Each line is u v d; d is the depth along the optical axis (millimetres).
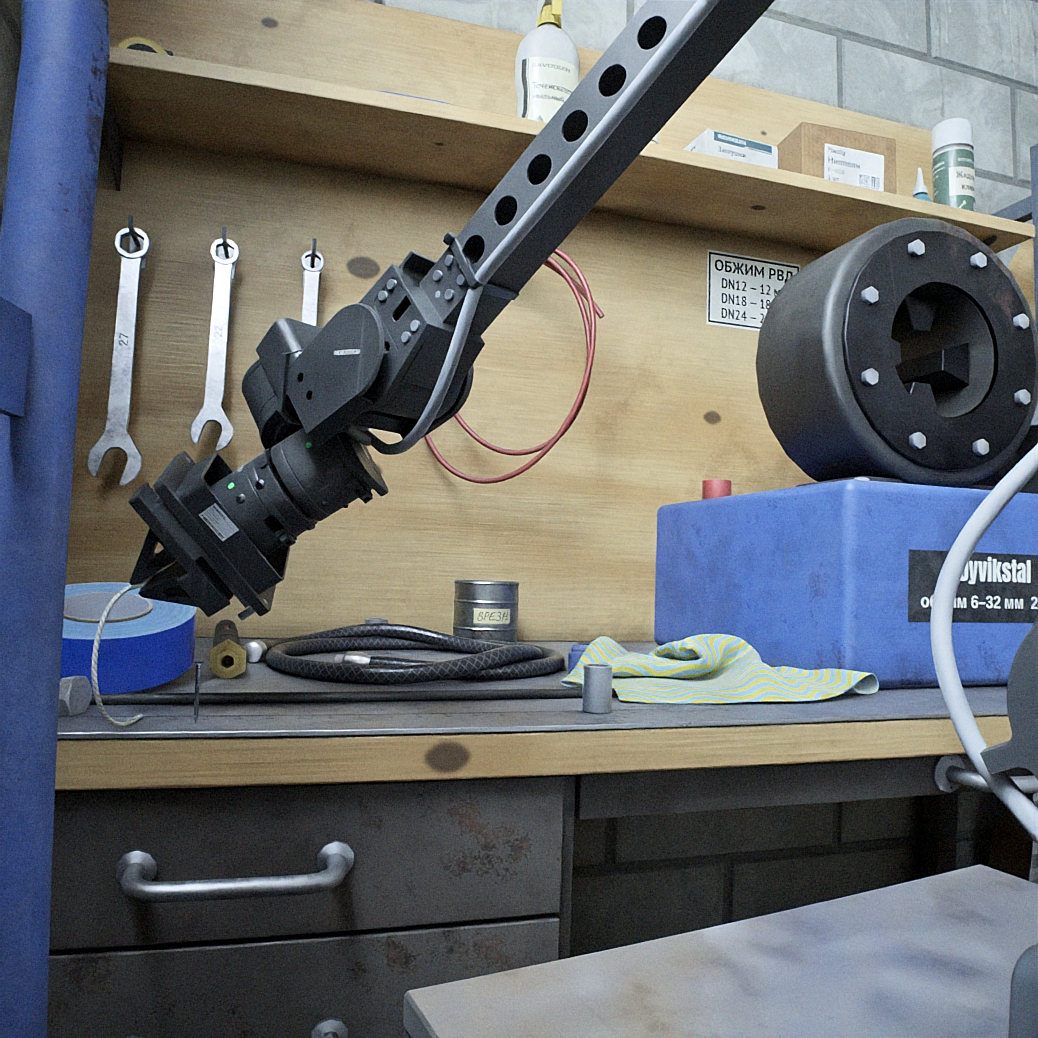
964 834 1383
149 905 486
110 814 482
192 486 483
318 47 1103
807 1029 320
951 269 886
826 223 1213
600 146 367
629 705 637
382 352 435
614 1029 318
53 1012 467
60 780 463
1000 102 1486
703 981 358
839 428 864
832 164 1171
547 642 1141
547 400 1172
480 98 1166
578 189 410
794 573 831
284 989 505
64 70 236
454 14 1189
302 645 880
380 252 1114
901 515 772
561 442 1175
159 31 1045
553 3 1072
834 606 767
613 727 560
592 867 1189
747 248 1280
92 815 479
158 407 1024
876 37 1409
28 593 228
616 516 1194
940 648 279
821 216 1190
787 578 843
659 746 570
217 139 1024
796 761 601
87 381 1002
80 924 474
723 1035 315
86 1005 473
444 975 534
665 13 367
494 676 748
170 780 480
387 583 1096
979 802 1390
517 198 416
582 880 1179
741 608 925
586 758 555
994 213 1337
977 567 795
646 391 1217
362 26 1122
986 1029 319
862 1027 321
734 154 1138
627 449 1204
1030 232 1218
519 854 552
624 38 381
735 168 1073
